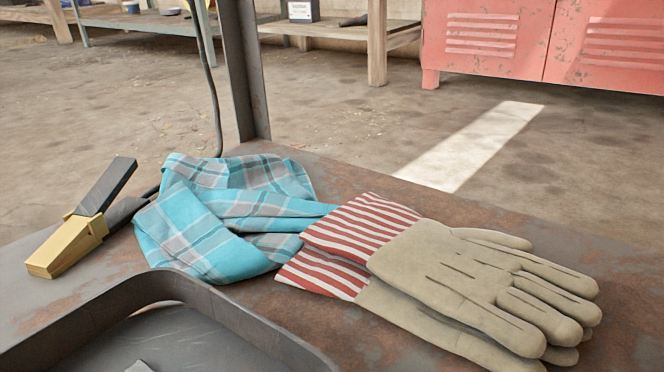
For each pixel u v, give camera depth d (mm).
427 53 1640
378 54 1722
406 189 557
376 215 444
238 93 697
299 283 389
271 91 1818
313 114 1522
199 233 464
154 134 1430
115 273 436
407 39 1891
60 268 439
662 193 928
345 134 1335
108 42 3301
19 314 391
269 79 2002
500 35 1444
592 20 1264
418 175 1065
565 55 1350
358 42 2395
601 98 1504
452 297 336
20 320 384
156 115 1611
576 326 305
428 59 1648
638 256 415
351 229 425
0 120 1664
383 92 1714
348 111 1530
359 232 421
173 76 2165
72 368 329
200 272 403
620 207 888
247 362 325
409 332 348
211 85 679
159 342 348
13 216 994
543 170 1052
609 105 1436
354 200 474
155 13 3066
